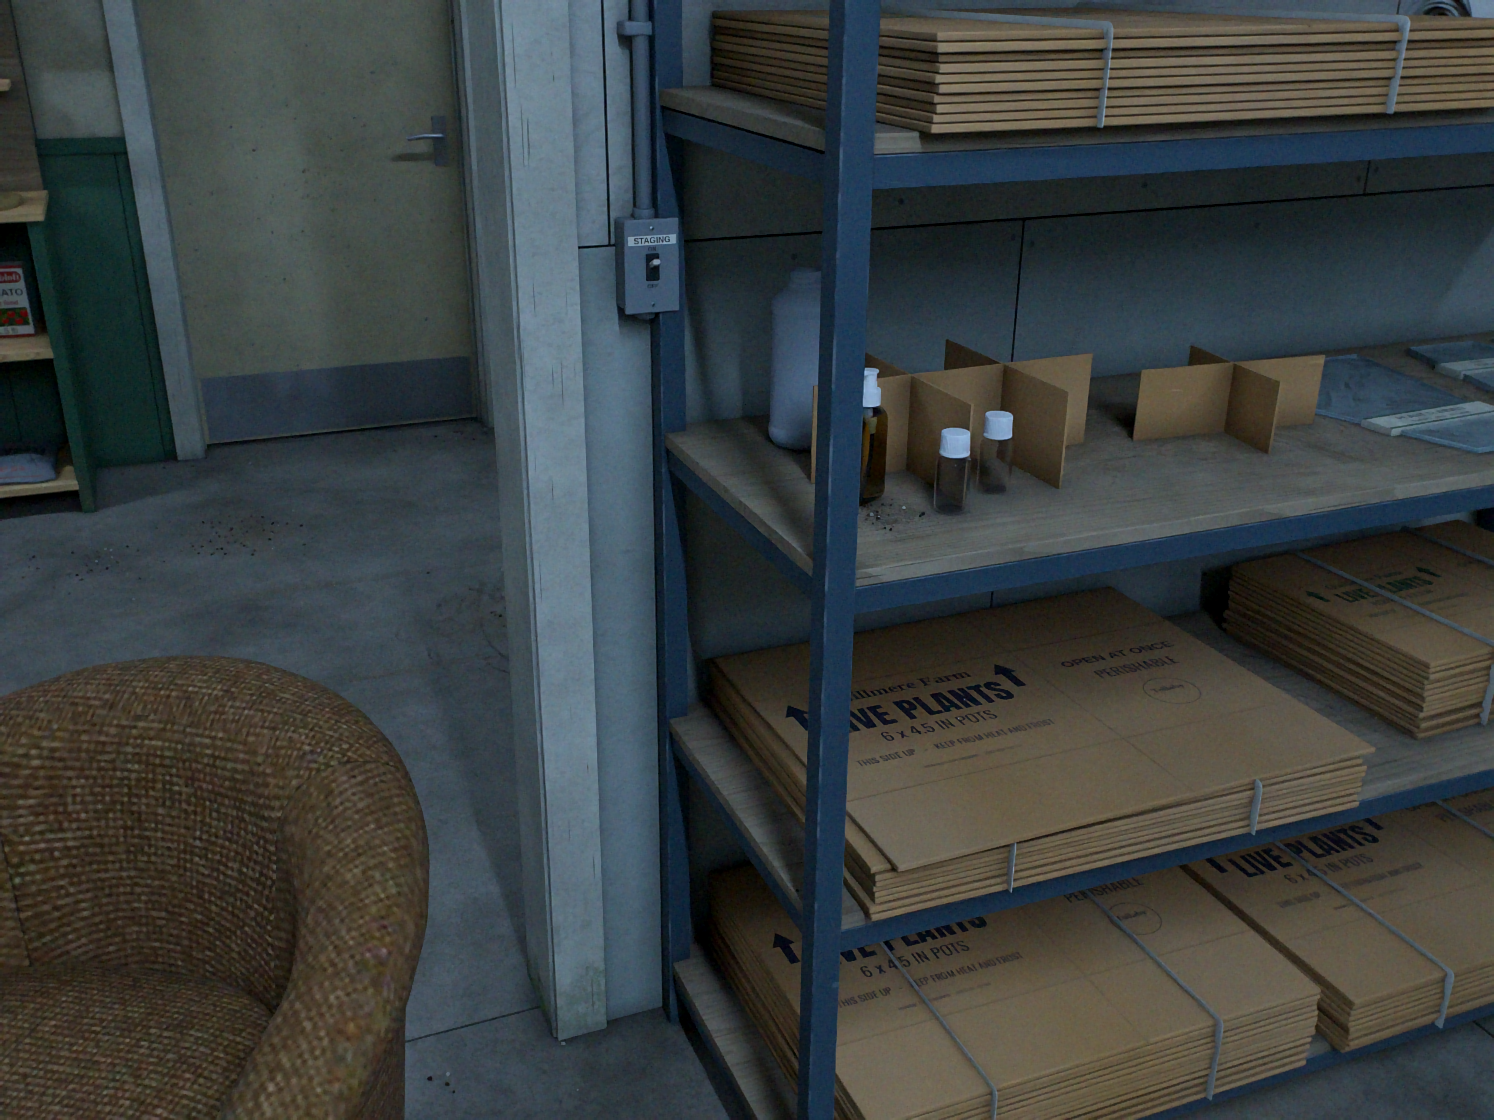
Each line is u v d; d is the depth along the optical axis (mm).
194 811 1693
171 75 4443
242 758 1659
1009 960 2027
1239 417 1859
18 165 4253
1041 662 2051
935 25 1380
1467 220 2325
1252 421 1834
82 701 1719
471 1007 2294
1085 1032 1894
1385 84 1452
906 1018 1915
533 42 1663
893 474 1732
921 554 1498
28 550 4030
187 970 1748
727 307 1891
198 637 3527
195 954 1738
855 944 1648
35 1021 1605
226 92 4517
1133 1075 1886
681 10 1684
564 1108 2095
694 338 1890
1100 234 2071
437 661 3416
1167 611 2396
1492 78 1501
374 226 4831
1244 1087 2034
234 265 4711
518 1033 2239
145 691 1720
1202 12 1690
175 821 1702
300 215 4730
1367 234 2258
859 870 1640
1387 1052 2223
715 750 1964
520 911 2523
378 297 4922
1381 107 1459
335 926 1489
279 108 4590
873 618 2171
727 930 2156
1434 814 2451
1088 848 1711
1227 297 2200
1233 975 2004
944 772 1770
